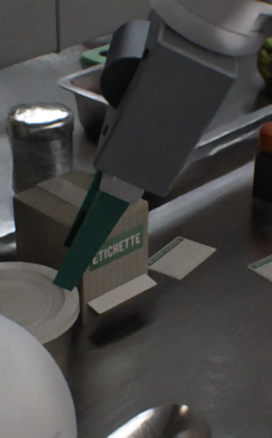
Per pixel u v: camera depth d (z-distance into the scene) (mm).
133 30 548
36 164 1081
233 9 483
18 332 357
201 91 504
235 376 785
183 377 783
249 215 1012
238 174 1093
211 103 507
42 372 348
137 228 844
